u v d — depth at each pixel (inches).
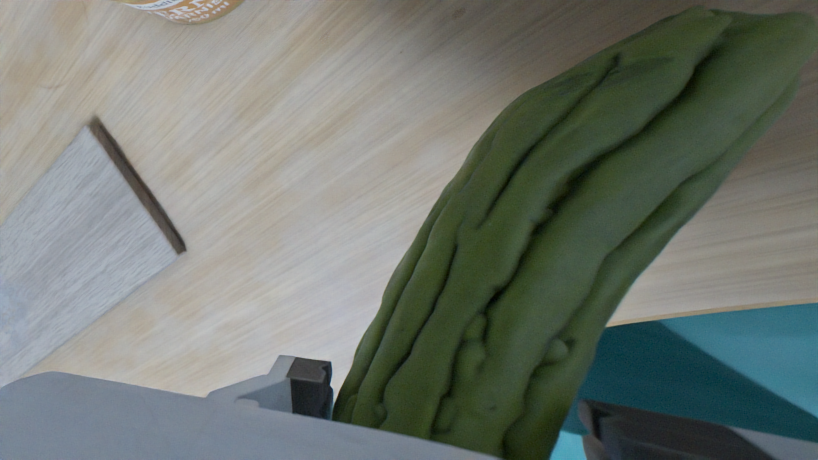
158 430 3.92
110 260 16.59
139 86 15.18
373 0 11.47
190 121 14.53
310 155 12.93
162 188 15.62
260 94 13.24
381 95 11.76
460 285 4.67
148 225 15.36
